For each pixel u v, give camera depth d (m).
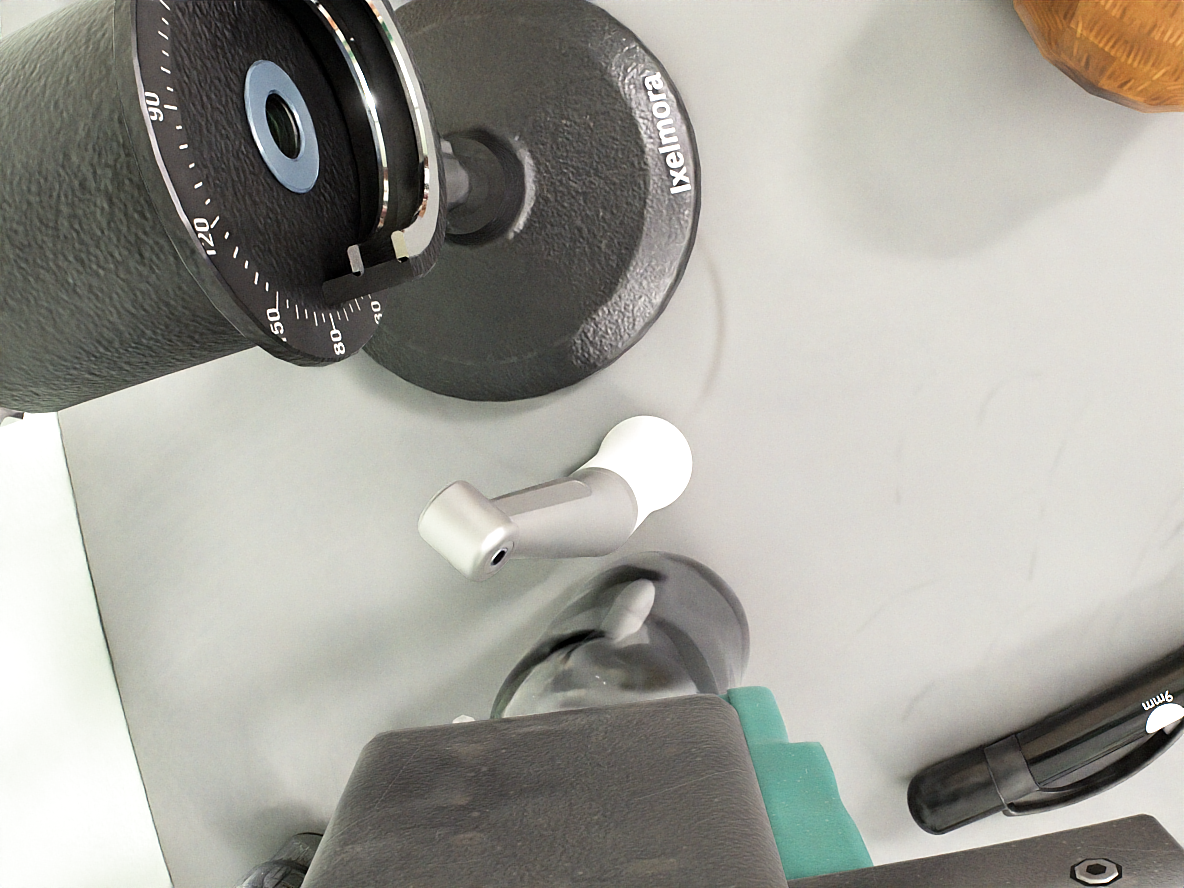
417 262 0.139
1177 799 0.239
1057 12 0.185
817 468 0.247
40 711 0.268
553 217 0.237
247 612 0.284
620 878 0.068
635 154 0.233
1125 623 0.237
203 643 0.288
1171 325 0.226
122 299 0.125
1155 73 0.181
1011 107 0.227
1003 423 0.237
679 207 0.236
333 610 0.278
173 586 0.288
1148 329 0.228
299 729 0.285
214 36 0.126
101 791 0.285
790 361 0.245
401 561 0.272
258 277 0.125
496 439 0.262
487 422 0.262
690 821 0.074
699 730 0.088
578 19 0.234
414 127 0.151
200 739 0.293
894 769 0.253
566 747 0.088
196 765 0.295
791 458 0.248
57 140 0.118
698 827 0.073
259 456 0.276
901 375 0.241
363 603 0.276
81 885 0.270
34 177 0.119
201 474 0.281
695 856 0.069
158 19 0.115
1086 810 0.244
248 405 0.275
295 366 0.271
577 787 0.081
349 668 0.279
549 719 0.094
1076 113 0.225
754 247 0.244
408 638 0.275
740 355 0.248
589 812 0.077
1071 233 0.228
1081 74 0.194
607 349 0.244
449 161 0.197
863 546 0.248
